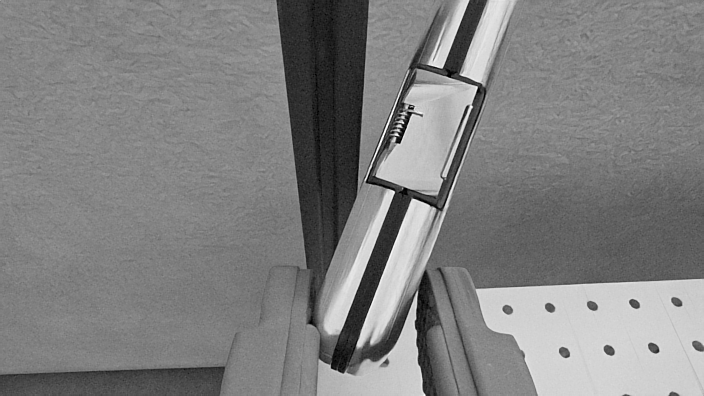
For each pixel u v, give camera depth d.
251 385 0.083
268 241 0.553
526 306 0.278
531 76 0.362
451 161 0.098
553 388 0.252
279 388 0.083
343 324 0.097
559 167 0.456
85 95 0.362
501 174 0.462
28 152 0.413
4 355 0.851
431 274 0.113
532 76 0.362
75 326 0.750
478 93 0.103
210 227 0.523
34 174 0.438
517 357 0.090
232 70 0.347
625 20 0.324
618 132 0.418
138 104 0.372
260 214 0.505
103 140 0.404
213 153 0.422
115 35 0.320
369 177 0.104
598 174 0.468
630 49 0.345
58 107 0.371
